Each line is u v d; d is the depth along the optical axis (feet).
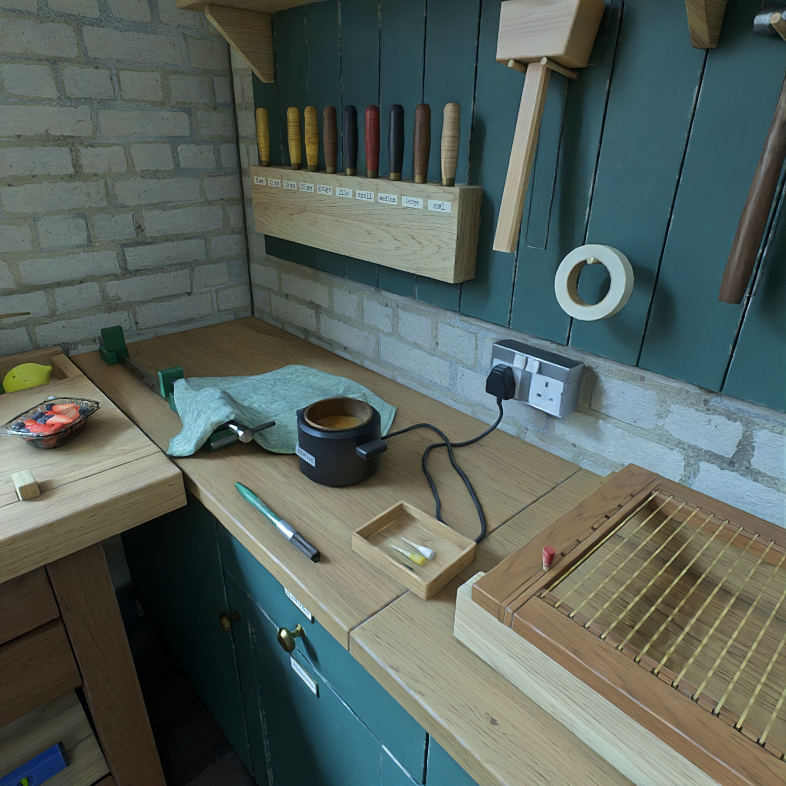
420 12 2.904
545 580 1.832
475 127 2.853
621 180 2.389
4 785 3.323
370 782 2.471
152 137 4.257
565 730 1.681
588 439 2.961
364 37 3.237
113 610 3.015
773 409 2.204
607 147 2.393
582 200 2.542
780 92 1.910
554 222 2.676
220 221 4.828
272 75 3.951
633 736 1.495
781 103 1.821
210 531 3.080
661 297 2.402
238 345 4.589
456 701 1.762
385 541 2.416
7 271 3.894
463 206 2.872
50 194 3.922
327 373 3.800
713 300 2.253
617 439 2.832
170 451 3.013
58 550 2.494
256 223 4.354
